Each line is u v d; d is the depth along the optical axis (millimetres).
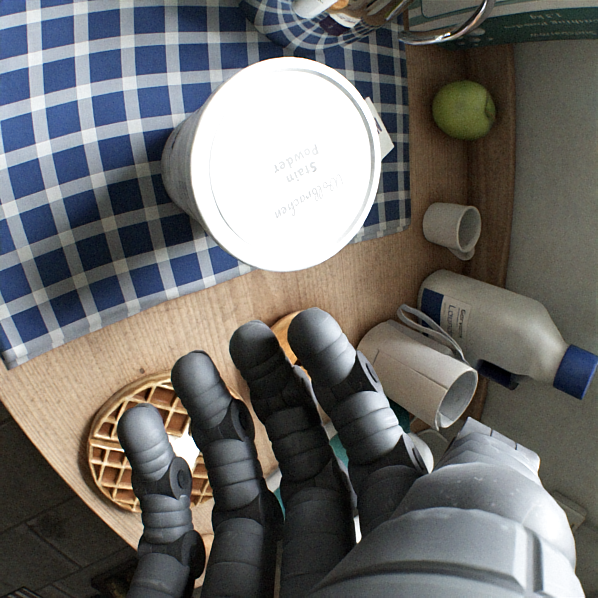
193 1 166
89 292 212
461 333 425
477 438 52
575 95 287
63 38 126
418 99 339
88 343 226
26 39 109
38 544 969
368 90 293
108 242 210
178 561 65
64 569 1081
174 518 71
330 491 79
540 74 305
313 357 82
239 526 73
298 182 157
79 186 181
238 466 82
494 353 395
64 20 119
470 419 63
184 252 251
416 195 396
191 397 82
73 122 159
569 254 390
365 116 161
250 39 207
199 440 86
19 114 132
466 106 309
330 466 84
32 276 179
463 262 518
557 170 354
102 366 240
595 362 316
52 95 141
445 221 391
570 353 337
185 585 62
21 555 915
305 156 153
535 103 331
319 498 76
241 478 81
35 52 118
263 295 318
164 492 72
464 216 421
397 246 408
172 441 285
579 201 348
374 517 62
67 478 242
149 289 243
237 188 139
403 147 349
